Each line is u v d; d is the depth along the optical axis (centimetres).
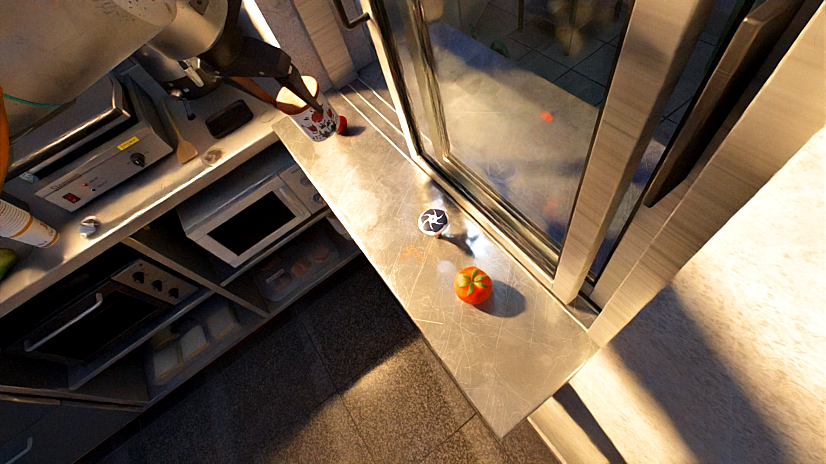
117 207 97.7
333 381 151.4
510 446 127.3
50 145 83.1
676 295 18.9
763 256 13.4
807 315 13.4
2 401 106.6
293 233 137.2
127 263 109.1
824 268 11.8
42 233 92.5
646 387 29.1
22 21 22.0
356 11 85.2
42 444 126.7
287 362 159.7
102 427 139.1
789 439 18.5
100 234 93.6
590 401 46.0
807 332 13.8
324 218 180.3
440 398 139.7
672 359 23.2
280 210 139.0
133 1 23.5
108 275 108.1
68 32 23.2
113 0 22.8
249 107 108.9
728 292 15.8
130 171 100.0
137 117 98.6
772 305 14.4
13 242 99.1
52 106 27.6
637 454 43.0
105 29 24.0
